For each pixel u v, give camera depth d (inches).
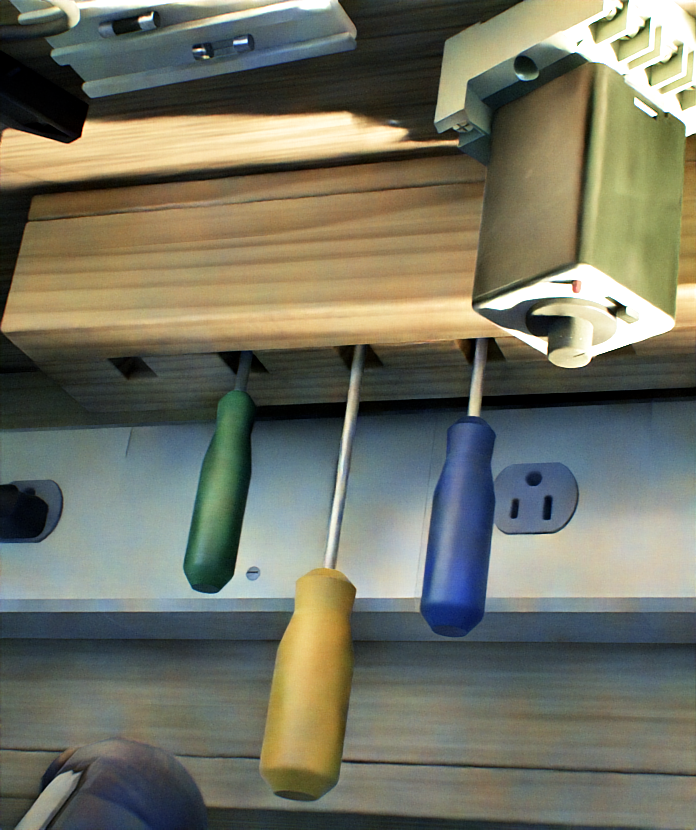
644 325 18.52
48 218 24.69
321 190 23.11
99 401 25.79
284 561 25.16
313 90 21.72
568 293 18.09
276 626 25.70
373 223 22.54
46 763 26.88
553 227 18.06
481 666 24.92
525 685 24.54
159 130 23.02
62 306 23.79
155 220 23.90
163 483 26.60
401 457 25.23
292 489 25.67
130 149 23.55
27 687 27.66
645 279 18.24
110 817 6.44
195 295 23.04
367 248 22.39
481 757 24.30
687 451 23.58
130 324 23.28
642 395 25.96
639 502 23.50
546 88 19.11
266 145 23.01
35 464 27.71
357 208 22.75
